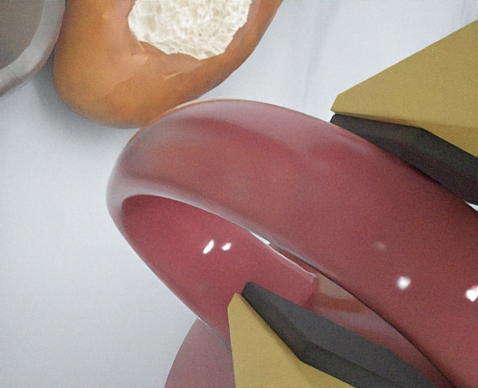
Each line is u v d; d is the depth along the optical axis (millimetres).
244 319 130
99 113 221
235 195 121
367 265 112
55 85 224
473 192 125
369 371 111
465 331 112
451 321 112
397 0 292
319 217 115
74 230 237
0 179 225
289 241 116
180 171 129
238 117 128
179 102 225
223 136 126
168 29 223
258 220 118
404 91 114
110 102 217
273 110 127
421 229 113
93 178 239
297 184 117
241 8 233
